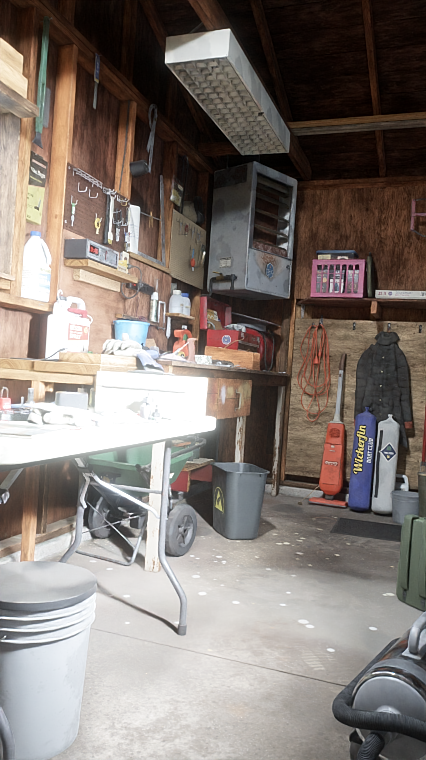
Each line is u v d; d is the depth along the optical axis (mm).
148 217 3963
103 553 3034
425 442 4415
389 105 4228
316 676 1909
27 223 2833
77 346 2781
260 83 3349
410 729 1256
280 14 3703
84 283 3127
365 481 4377
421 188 4650
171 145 4092
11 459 1173
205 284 4973
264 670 1926
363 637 2228
